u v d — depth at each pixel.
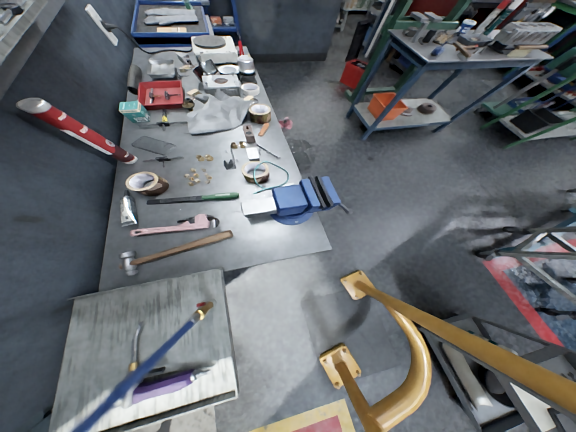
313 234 0.479
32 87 0.387
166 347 0.208
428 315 0.638
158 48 0.874
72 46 0.524
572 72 1.604
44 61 0.429
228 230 0.445
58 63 0.464
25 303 0.287
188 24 0.953
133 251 0.416
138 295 0.363
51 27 0.474
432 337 1.025
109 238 0.439
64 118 0.362
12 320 0.269
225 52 0.781
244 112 0.630
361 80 1.935
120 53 0.763
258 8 1.932
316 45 2.421
